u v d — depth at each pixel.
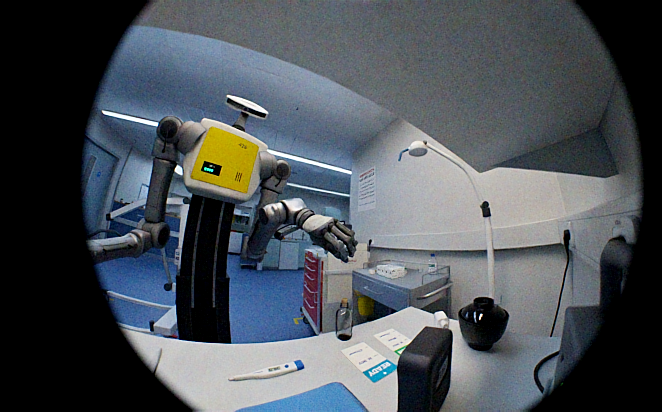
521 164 0.260
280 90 1.478
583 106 0.105
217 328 0.397
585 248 0.173
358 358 0.212
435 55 0.115
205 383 0.077
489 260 0.566
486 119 0.185
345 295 1.299
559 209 0.521
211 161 0.431
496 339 0.170
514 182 0.771
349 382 0.152
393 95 0.167
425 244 1.189
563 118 0.140
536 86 0.113
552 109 0.134
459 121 0.198
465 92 0.150
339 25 0.095
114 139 1.252
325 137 2.371
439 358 0.112
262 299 1.914
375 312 1.488
